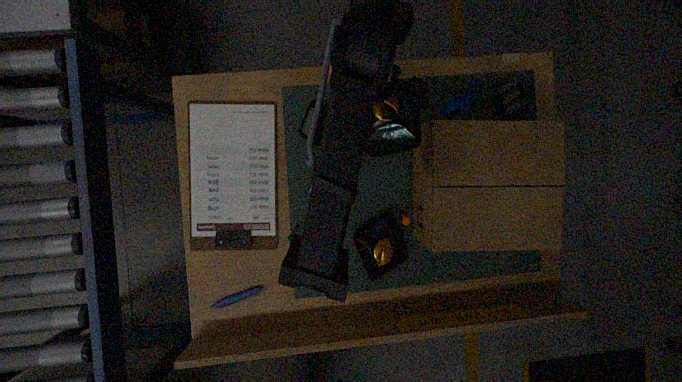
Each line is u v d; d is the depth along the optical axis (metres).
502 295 0.859
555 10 1.729
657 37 1.775
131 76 1.363
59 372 1.275
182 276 1.637
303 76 0.802
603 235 1.792
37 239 0.763
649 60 1.776
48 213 0.755
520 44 1.721
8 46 1.370
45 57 0.742
